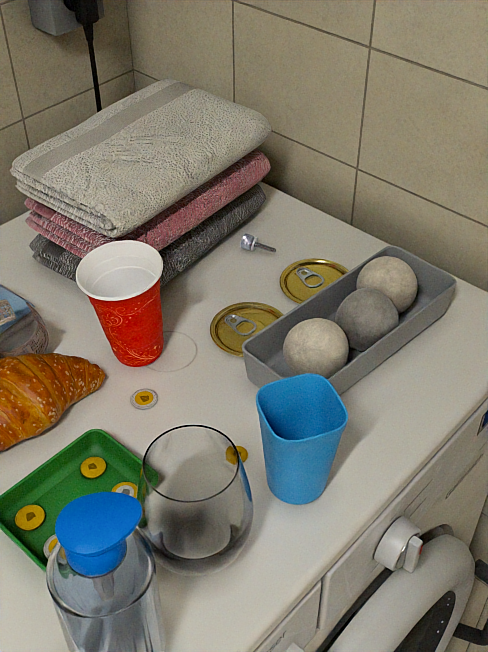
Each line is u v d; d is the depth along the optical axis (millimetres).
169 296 876
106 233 782
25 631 600
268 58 974
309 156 1012
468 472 903
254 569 636
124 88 1168
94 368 770
